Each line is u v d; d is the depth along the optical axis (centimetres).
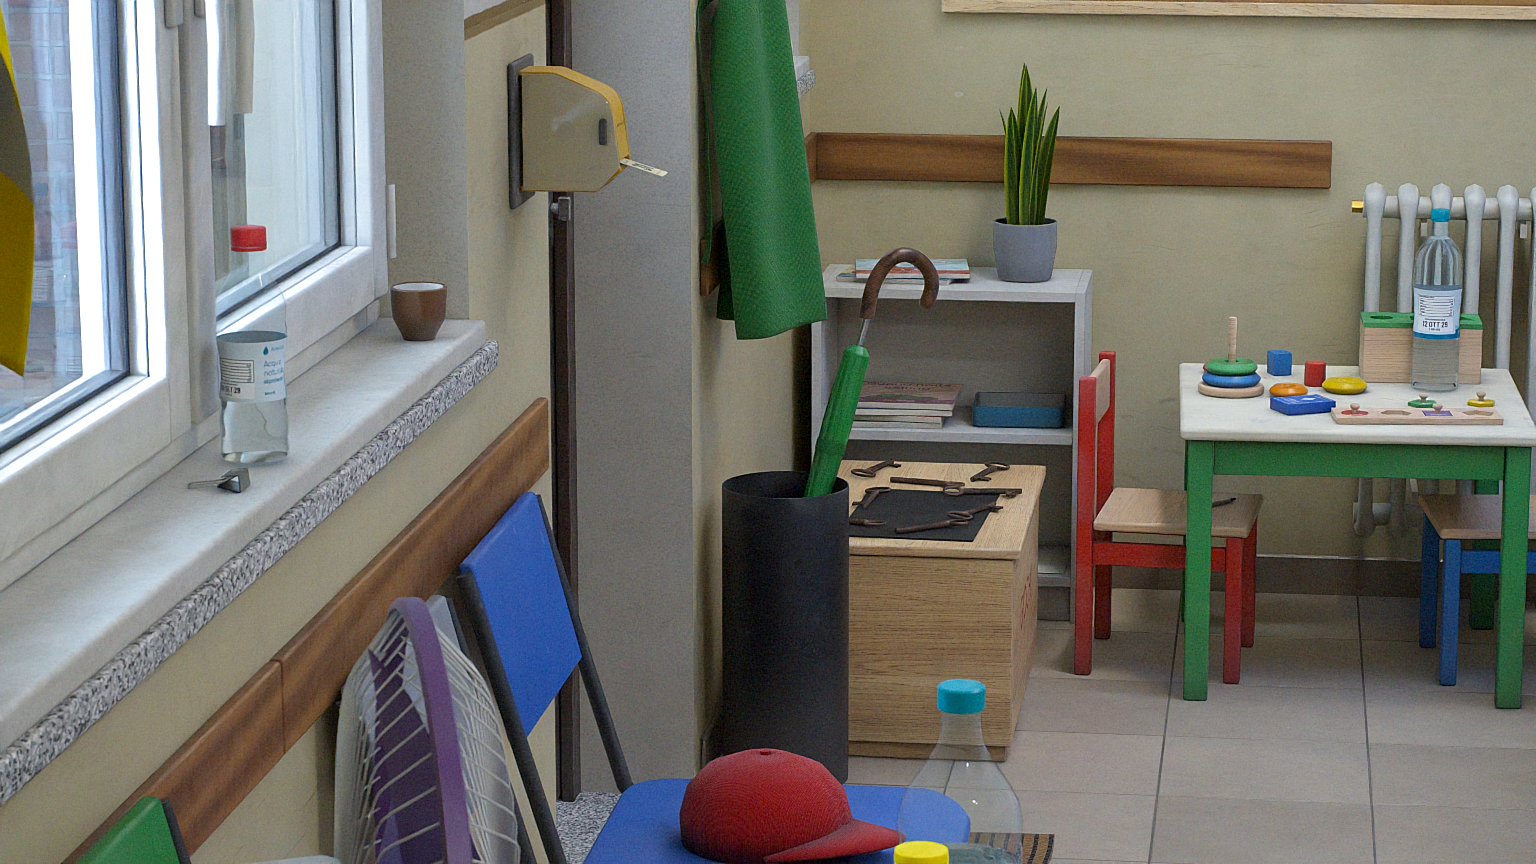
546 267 452.8
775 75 570.4
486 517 415.4
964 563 591.8
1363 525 688.1
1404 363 660.8
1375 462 623.6
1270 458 625.3
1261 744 608.7
